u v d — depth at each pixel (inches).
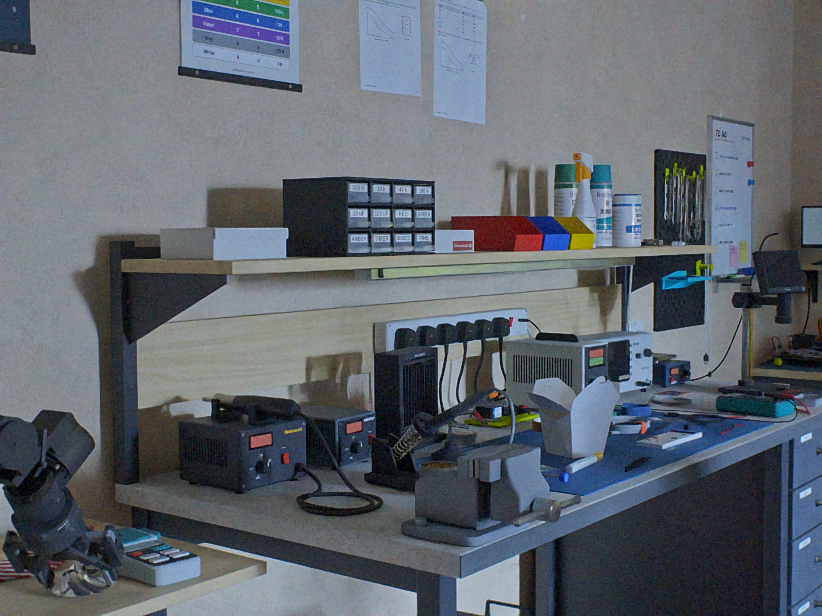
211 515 68.16
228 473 70.42
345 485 72.74
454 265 84.83
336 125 91.01
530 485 58.82
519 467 58.80
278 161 85.94
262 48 84.02
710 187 148.22
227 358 80.30
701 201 146.27
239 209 82.92
